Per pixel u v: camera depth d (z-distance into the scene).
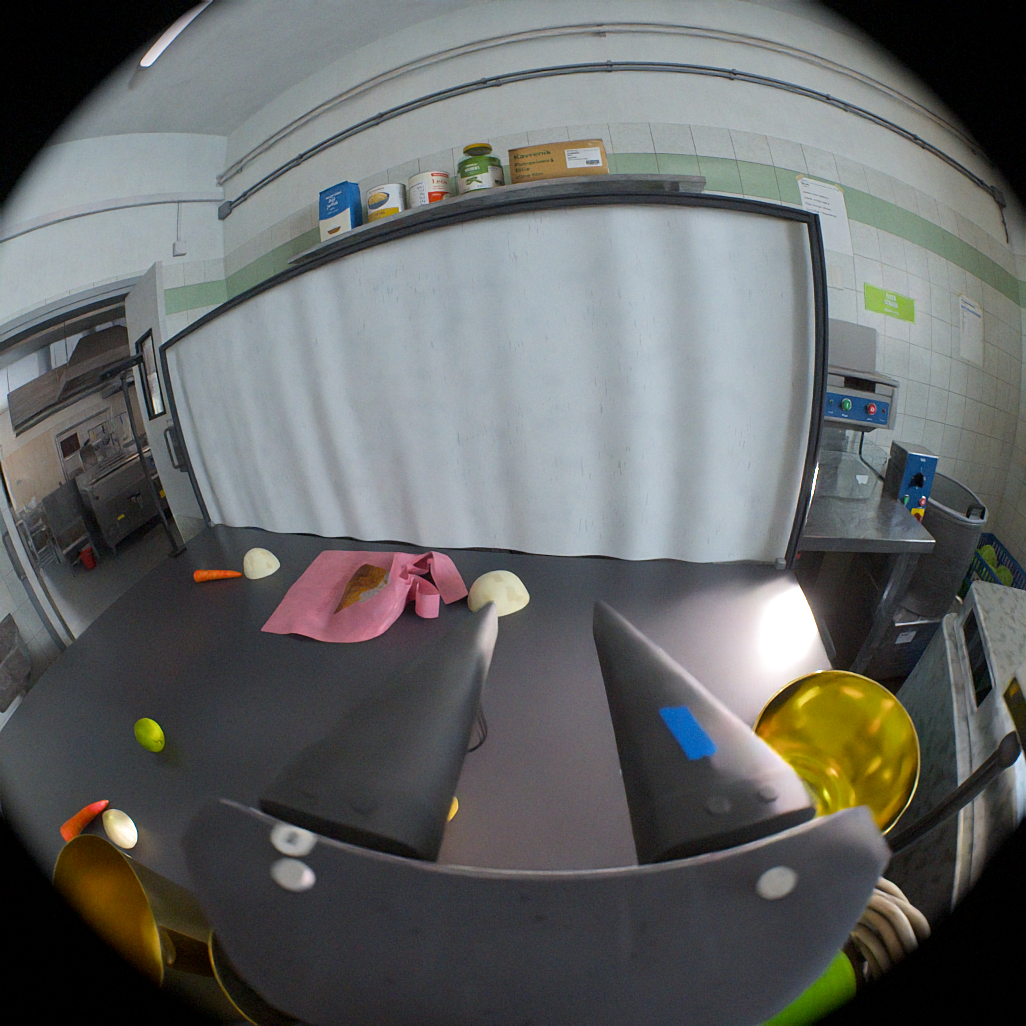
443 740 0.077
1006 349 0.534
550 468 0.736
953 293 0.633
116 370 0.675
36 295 0.466
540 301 0.603
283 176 1.255
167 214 1.050
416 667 0.107
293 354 0.766
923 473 0.723
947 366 0.807
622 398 0.640
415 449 0.793
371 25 0.607
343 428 0.818
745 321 0.520
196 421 0.956
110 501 2.794
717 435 0.618
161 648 0.589
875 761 0.206
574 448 0.710
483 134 1.033
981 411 0.770
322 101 0.958
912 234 0.625
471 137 1.049
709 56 0.561
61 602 2.044
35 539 2.437
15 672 0.391
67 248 0.531
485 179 0.970
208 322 0.781
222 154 1.171
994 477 0.827
